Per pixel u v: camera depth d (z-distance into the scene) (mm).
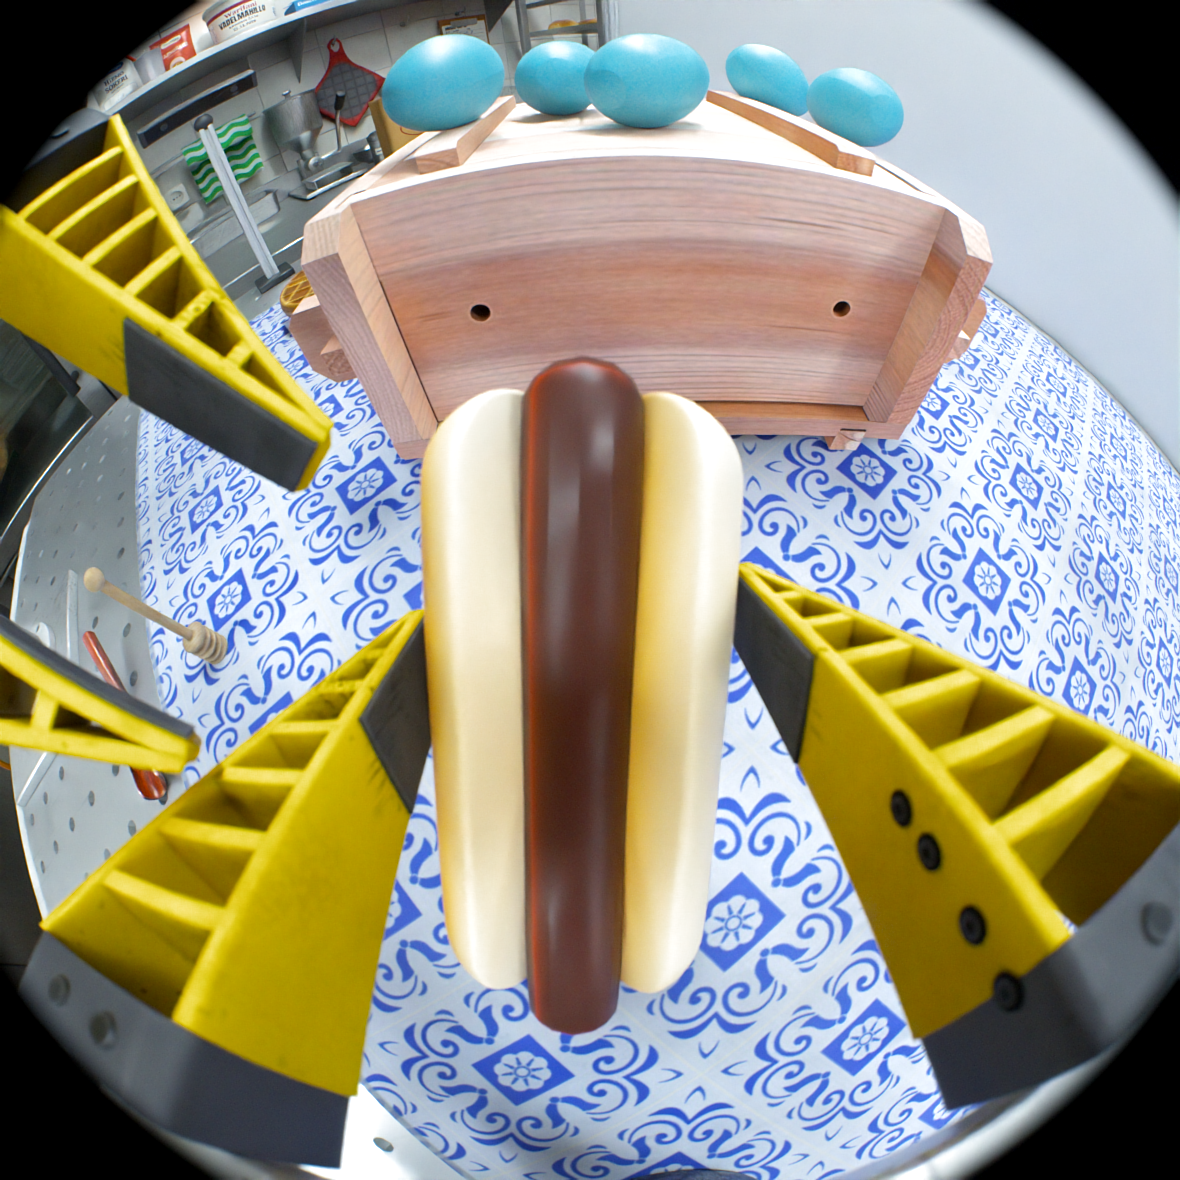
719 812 187
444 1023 146
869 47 239
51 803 179
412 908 173
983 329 351
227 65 368
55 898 140
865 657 59
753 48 167
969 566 230
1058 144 160
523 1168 101
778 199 140
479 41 112
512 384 238
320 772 51
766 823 183
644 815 87
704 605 77
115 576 273
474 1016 148
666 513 79
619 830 87
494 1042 142
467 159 145
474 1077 131
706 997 149
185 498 299
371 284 164
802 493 258
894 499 253
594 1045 140
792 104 202
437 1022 146
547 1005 77
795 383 237
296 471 65
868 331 198
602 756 84
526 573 82
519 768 90
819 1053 126
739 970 153
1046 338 360
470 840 80
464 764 81
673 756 83
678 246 166
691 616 79
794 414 249
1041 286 330
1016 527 240
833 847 174
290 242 564
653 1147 107
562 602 80
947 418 285
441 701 83
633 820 88
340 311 158
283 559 261
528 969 82
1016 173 244
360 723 64
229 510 285
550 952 79
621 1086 129
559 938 80
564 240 163
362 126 801
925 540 239
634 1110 121
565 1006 76
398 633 90
